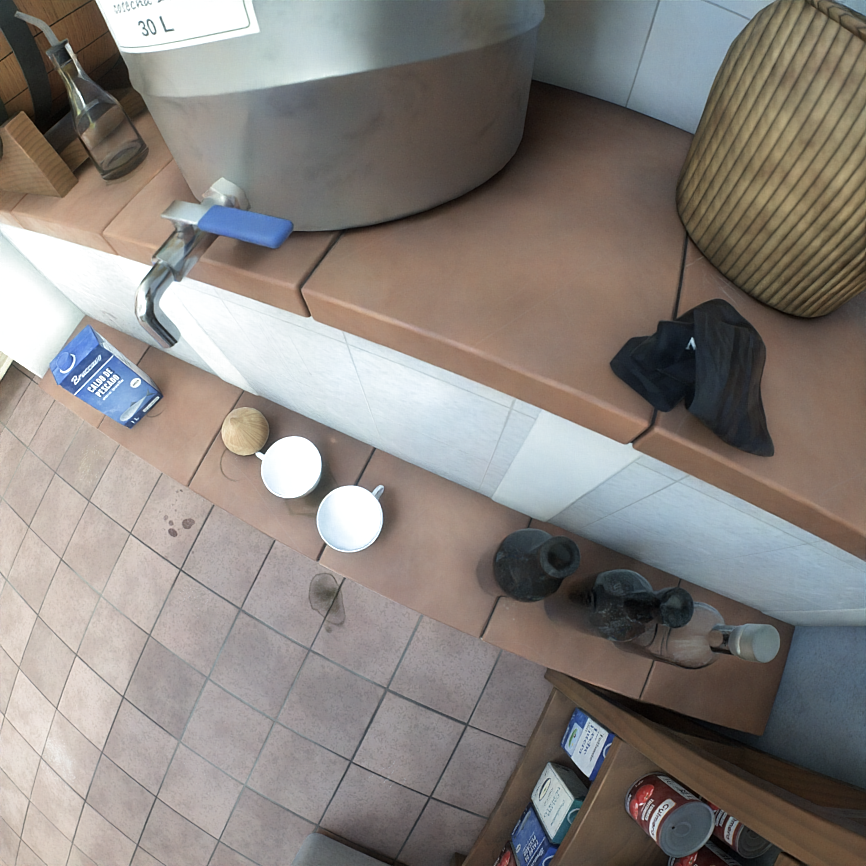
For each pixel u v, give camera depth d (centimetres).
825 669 42.6
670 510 37.0
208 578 98.3
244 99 18.5
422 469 63.3
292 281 28.6
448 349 27.3
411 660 91.8
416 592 57.4
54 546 100.5
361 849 75.7
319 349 39.6
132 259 35.0
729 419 20.7
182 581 97.9
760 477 23.2
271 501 62.0
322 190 25.3
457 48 18.2
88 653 90.5
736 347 20.2
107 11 13.3
